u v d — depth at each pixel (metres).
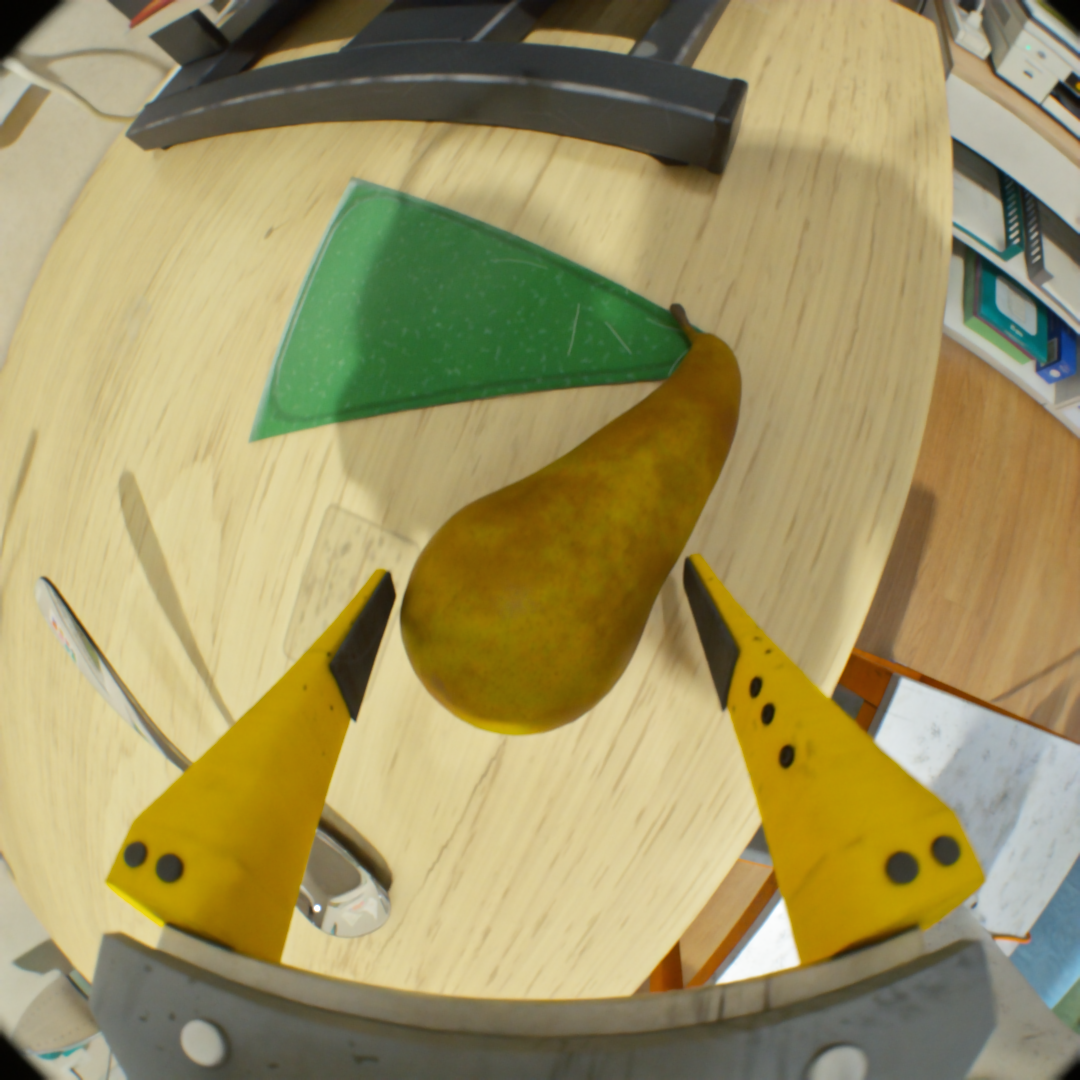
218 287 0.187
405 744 0.170
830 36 0.141
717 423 0.123
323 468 0.175
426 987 0.170
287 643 0.177
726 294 0.154
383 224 0.171
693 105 0.118
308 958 0.180
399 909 0.171
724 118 0.116
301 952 0.180
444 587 0.105
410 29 0.137
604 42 0.160
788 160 0.149
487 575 0.102
